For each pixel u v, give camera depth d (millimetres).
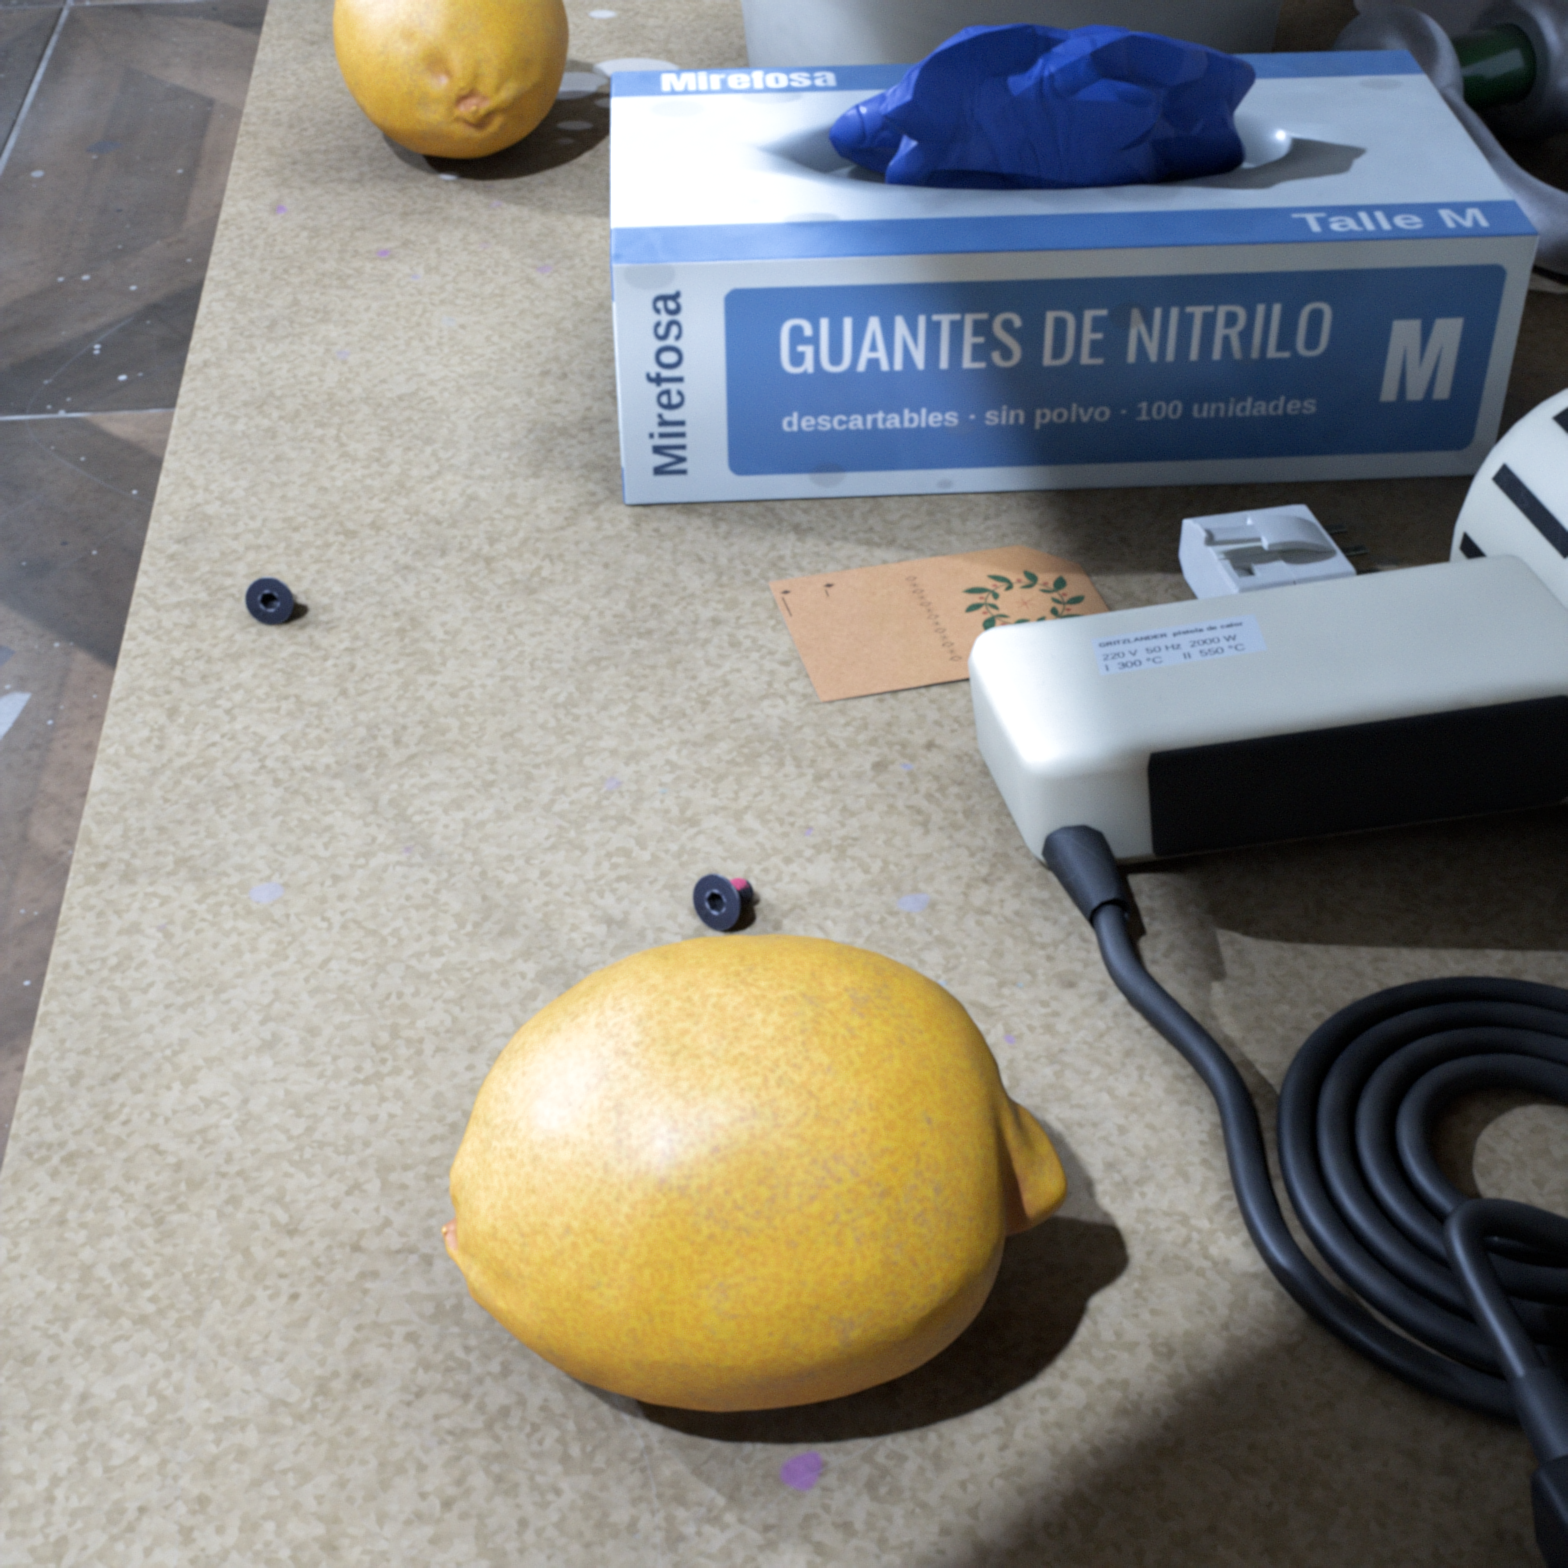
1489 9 760
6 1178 421
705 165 602
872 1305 344
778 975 357
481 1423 379
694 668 544
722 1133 340
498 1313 358
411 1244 408
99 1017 454
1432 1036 438
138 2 1340
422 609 564
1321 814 471
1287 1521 363
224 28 1304
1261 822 472
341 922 475
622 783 510
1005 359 580
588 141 782
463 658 547
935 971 462
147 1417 380
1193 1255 405
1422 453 603
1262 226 571
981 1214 351
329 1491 369
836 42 747
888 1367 357
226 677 542
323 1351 390
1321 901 478
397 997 457
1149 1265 403
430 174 762
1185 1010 442
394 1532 363
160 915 477
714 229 572
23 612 849
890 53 738
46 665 823
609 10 877
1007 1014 452
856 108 607
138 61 1266
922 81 586
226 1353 390
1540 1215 384
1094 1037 447
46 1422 380
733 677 541
